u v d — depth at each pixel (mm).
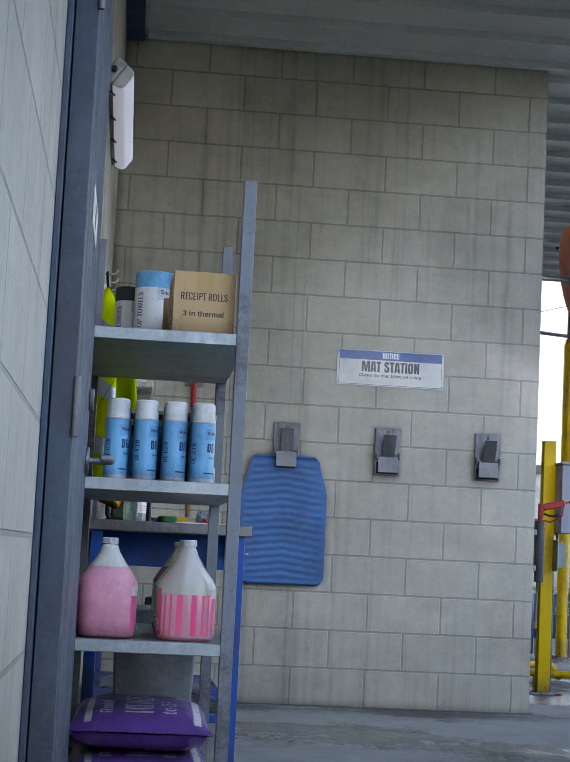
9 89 1822
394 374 8638
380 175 8751
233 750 5767
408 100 8813
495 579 8580
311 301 8636
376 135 8773
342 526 8524
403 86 8818
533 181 8838
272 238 8651
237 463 4132
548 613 10008
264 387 8560
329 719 7757
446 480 8609
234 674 5796
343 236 8693
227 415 8523
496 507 8622
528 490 8650
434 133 8808
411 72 8832
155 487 4107
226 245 8620
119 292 4947
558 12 8008
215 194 8644
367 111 8782
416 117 8807
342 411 8590
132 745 4163
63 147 2857
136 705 4300
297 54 8775
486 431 8661
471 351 8699
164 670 5166
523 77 8896
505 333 8730
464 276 8740
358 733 7199
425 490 8592
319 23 8288
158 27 8570
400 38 8556
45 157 2522
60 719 3078
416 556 8549
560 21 8053
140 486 4103
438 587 8543
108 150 6313
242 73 8731
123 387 5299
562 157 10716
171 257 8582
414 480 8591
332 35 8562
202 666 5001
